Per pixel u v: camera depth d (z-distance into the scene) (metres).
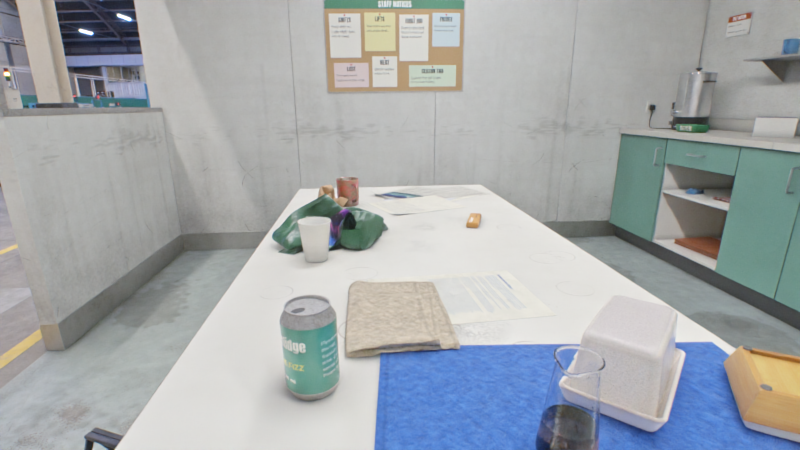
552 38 3.161
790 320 2.125
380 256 1.005
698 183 2.982
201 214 3.349
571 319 0.697
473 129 3.316
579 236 3.646
